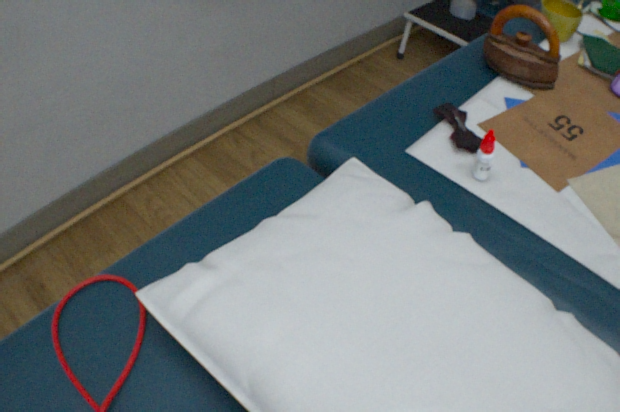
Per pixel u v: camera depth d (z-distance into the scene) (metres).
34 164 1.538
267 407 0.524
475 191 0.837
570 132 0.946
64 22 1.388
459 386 0.496
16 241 1.597
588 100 1.017
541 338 0.537
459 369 0.508
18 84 1.372
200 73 1.864
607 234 0.786
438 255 0.608
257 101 2.130
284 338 0.537
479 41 1.163
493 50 1.043
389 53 2.507
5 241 1.563
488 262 0.617
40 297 1.534
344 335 0.533
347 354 0.520
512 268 0.744
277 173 0.848
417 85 1.026
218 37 1.840
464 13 2.326
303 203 0.685
